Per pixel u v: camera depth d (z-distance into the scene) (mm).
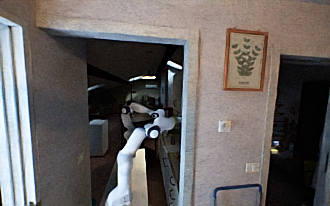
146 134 1100
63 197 993
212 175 1011
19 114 694
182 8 856
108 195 1136
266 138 1038
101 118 7126
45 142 813
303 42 1015
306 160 2598
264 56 952
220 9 894
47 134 829
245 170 1051
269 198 2164
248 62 950
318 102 2565
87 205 1392
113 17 801
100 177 2583
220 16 899
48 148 838
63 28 758
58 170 934
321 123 2518
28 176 730
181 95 2114
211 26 896
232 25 917
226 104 970
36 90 744
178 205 1204
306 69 2356
